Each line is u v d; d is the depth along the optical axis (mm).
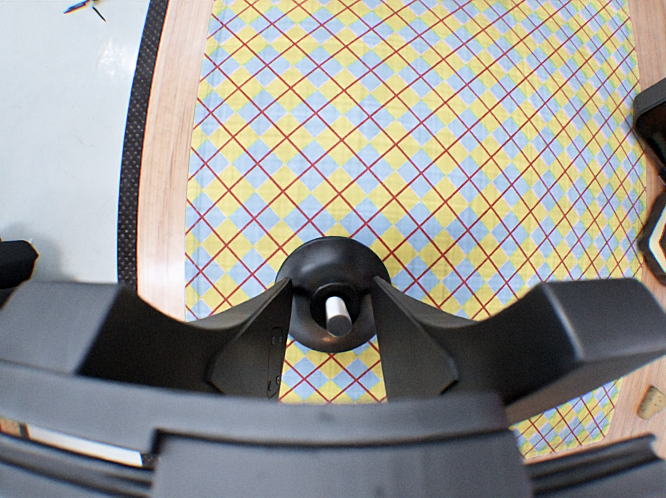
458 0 148
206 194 151
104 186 1041
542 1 150
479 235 159
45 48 971
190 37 146
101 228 1052
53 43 972
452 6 148
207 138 149
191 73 148
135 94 1017
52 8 955
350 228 155
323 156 152
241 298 155
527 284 162
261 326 86
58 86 992
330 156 152
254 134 150
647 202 167
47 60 977
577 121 157
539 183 158
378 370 161
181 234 154
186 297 154
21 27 951
